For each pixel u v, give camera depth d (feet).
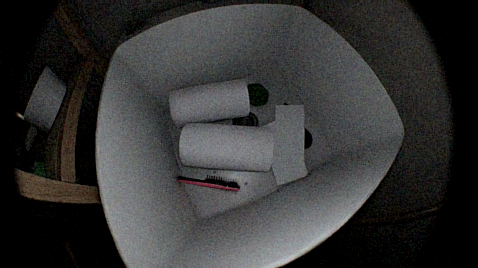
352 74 0.839
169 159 1.245
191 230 0.923
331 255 2.260
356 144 1.032
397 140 0.483
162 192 0.876
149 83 1.221
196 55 1.205
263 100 1.589
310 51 1.190
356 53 0.697
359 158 0.787
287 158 1.360
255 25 1.088
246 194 1.325
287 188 1.207
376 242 0.977
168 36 0.892
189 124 1.191
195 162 1.128
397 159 0.809
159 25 0.761
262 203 1.101
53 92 0.356
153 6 0.769
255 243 0.498
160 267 0.392
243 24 1.046
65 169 0.359
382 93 0.609
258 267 0.319
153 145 1.031
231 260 0.413
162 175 0.988
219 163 1.112
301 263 2.294
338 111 1.170
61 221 1.337
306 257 2.348
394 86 0.670
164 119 1.492
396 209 0.740
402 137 0.444
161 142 1.208
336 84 1.069
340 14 0.856
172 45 0.991
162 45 0.942
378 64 0.769
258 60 1.572
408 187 0.594
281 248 0.384
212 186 1.159
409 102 0.526
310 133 1.472
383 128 0.685
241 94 1.251
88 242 2.045
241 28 1.084
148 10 0.781
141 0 0.639
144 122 0.997
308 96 1.548
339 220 0.351
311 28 0.998
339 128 1.226
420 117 0.410
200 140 1.082
